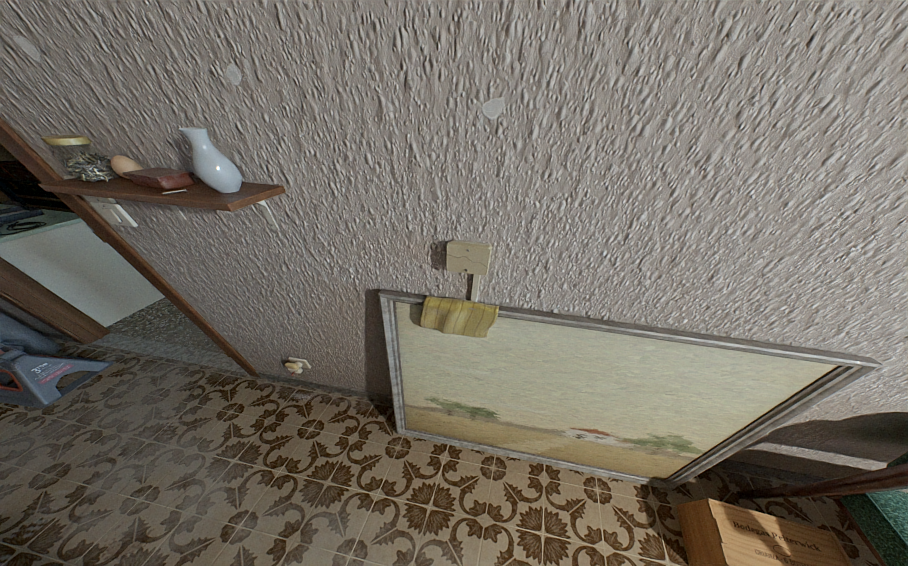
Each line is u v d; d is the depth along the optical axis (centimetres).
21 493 107.5
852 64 34.4
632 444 104.4
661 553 100.1
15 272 138.0
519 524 105.4
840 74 35.2
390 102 46.8
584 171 48.9
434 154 51.5
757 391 77.1
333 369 130.3
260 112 51.9
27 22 48.2
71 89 55.5
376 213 63.3
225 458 120.2
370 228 66.6
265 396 144.9
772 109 38.7
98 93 55.1
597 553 99.4
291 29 42.2
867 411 81.1
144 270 96.4
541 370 88.2
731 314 65.2
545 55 39.0
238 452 122.4
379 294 77.7
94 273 170.5
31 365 134.5
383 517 105.6
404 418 123.7
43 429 127.3
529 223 58.0
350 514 106.0
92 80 53.4
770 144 41.5
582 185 50.6
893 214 44.9
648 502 112.7
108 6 44.4
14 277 138.0
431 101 45.6
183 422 132.3
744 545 88.5
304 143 54.6
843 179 42.9
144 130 59.0
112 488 109.9
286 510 106.2
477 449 125.9
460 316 76.6
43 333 169.1
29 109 60.5
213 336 125.5
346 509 107.2
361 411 140.1
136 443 123.9
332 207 64.3
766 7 32.5
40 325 162.8
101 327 172.5
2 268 134.2
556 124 44.6
